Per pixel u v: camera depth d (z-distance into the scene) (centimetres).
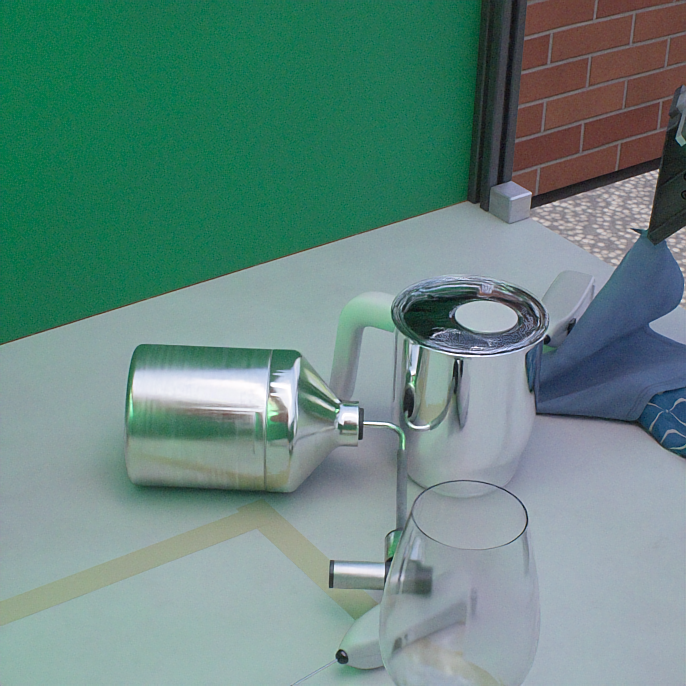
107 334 141.4
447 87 156.4
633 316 134.9
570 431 131.4
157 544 117.9
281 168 149.0
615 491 124.9
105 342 140.3
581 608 113.5
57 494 122.4
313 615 112.2
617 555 118.5
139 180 140.6
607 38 358.4
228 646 109.3
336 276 150.9
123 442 128.3
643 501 124.0
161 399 117.7
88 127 135.3
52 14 128.8
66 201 137.2
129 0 132.3
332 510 122.0
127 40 133.8
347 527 120.3
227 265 150.3
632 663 109.0
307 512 121.7
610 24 357.0
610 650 110.0
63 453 126.8
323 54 146.1
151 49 135.5
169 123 139.8
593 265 154.2
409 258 154.2
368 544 118.8
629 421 132.8
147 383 118.1
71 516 120.3
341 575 109.7
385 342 141.7
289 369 118.9
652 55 369.1
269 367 119.1
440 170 160.6
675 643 110.7
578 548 119.1
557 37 349.4
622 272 132.5
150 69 136.3
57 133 133.8
